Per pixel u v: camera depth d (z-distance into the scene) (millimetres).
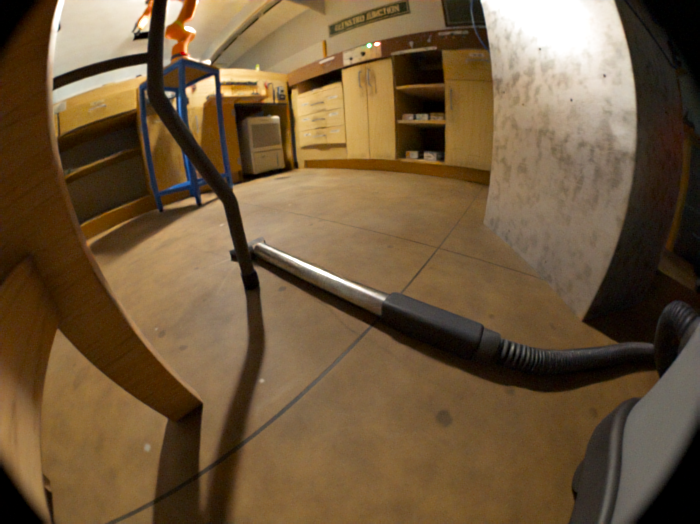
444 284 363
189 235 679
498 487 90
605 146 144
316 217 719
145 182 1464
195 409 179
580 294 230
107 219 1037
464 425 156
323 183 1294
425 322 242
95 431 104
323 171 1856
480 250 461
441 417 170
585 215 217
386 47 1138
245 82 1495
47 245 59
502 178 478
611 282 179
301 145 2093
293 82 1778
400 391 204
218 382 215
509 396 168
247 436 161
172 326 294
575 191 234
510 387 177
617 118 101
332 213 746
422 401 190
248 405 193
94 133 840
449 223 618
